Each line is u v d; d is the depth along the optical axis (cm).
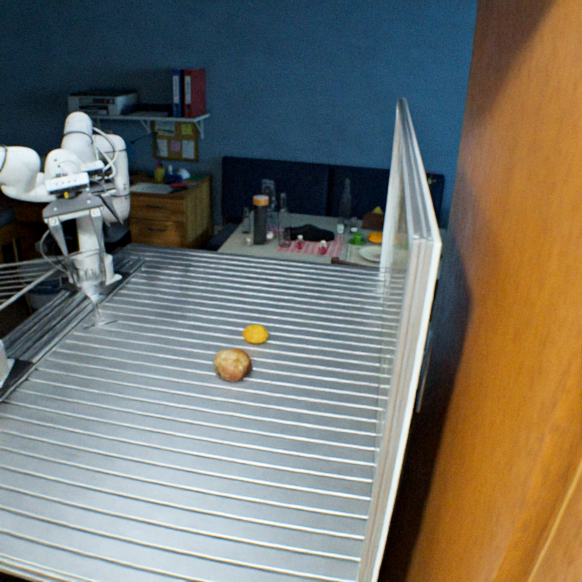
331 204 384.2
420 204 60.6
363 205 378.9
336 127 373.7
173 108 359.6
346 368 145.2
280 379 139.6
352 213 382.6
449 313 100.8
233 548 91.8
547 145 48.0
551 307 42.9
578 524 32.1
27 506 97.2
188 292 183.9
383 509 64.1
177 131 396.7
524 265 52.6
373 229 302.5
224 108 383.5
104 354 146.9
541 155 49.8
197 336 157.7
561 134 44.0
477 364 69.8
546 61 49.7
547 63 49.3
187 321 165.5
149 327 161.3
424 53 341.6
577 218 38.8
